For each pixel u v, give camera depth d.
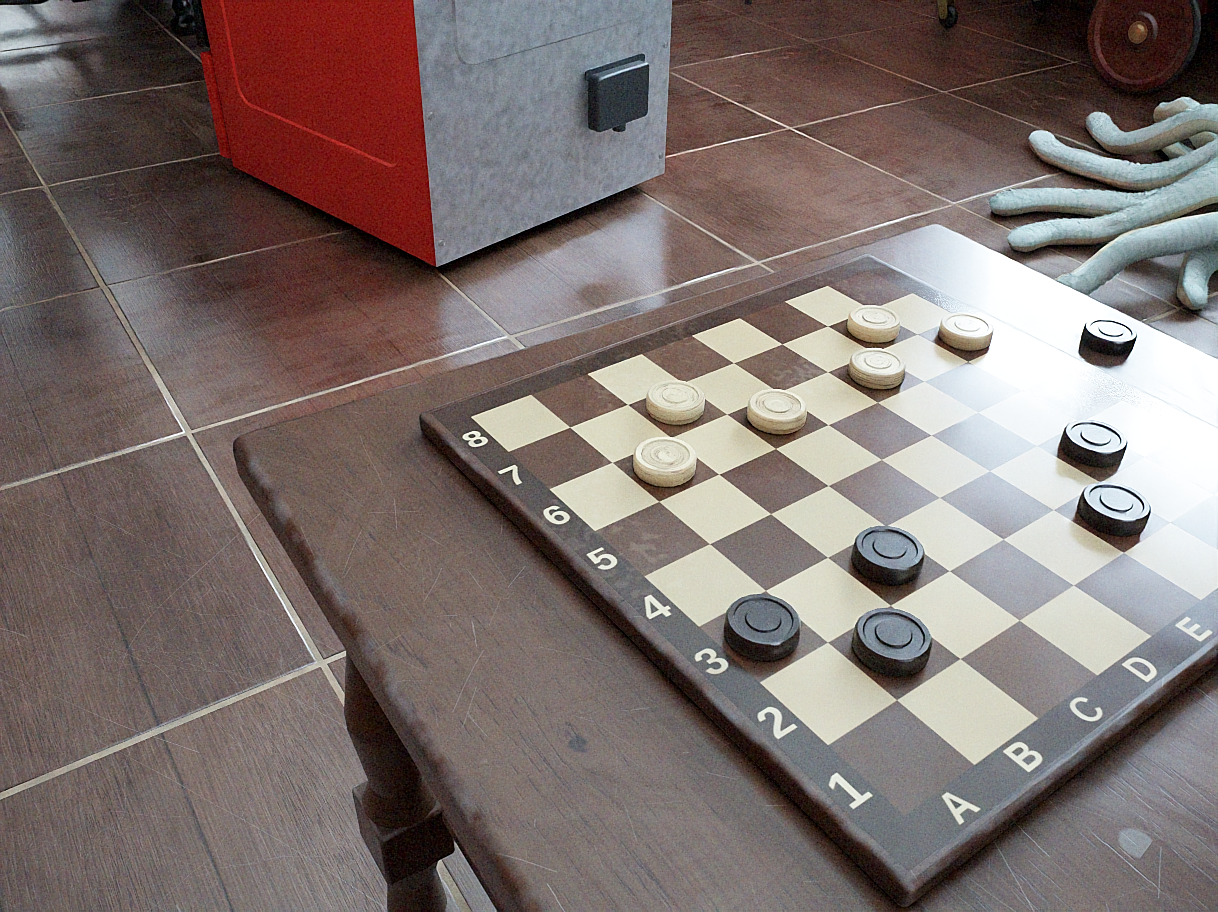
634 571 0.451
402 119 1.471
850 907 0.345
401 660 0.426
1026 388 0.570
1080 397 0.563
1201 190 1.622
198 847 0.833
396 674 0.420
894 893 0.343
